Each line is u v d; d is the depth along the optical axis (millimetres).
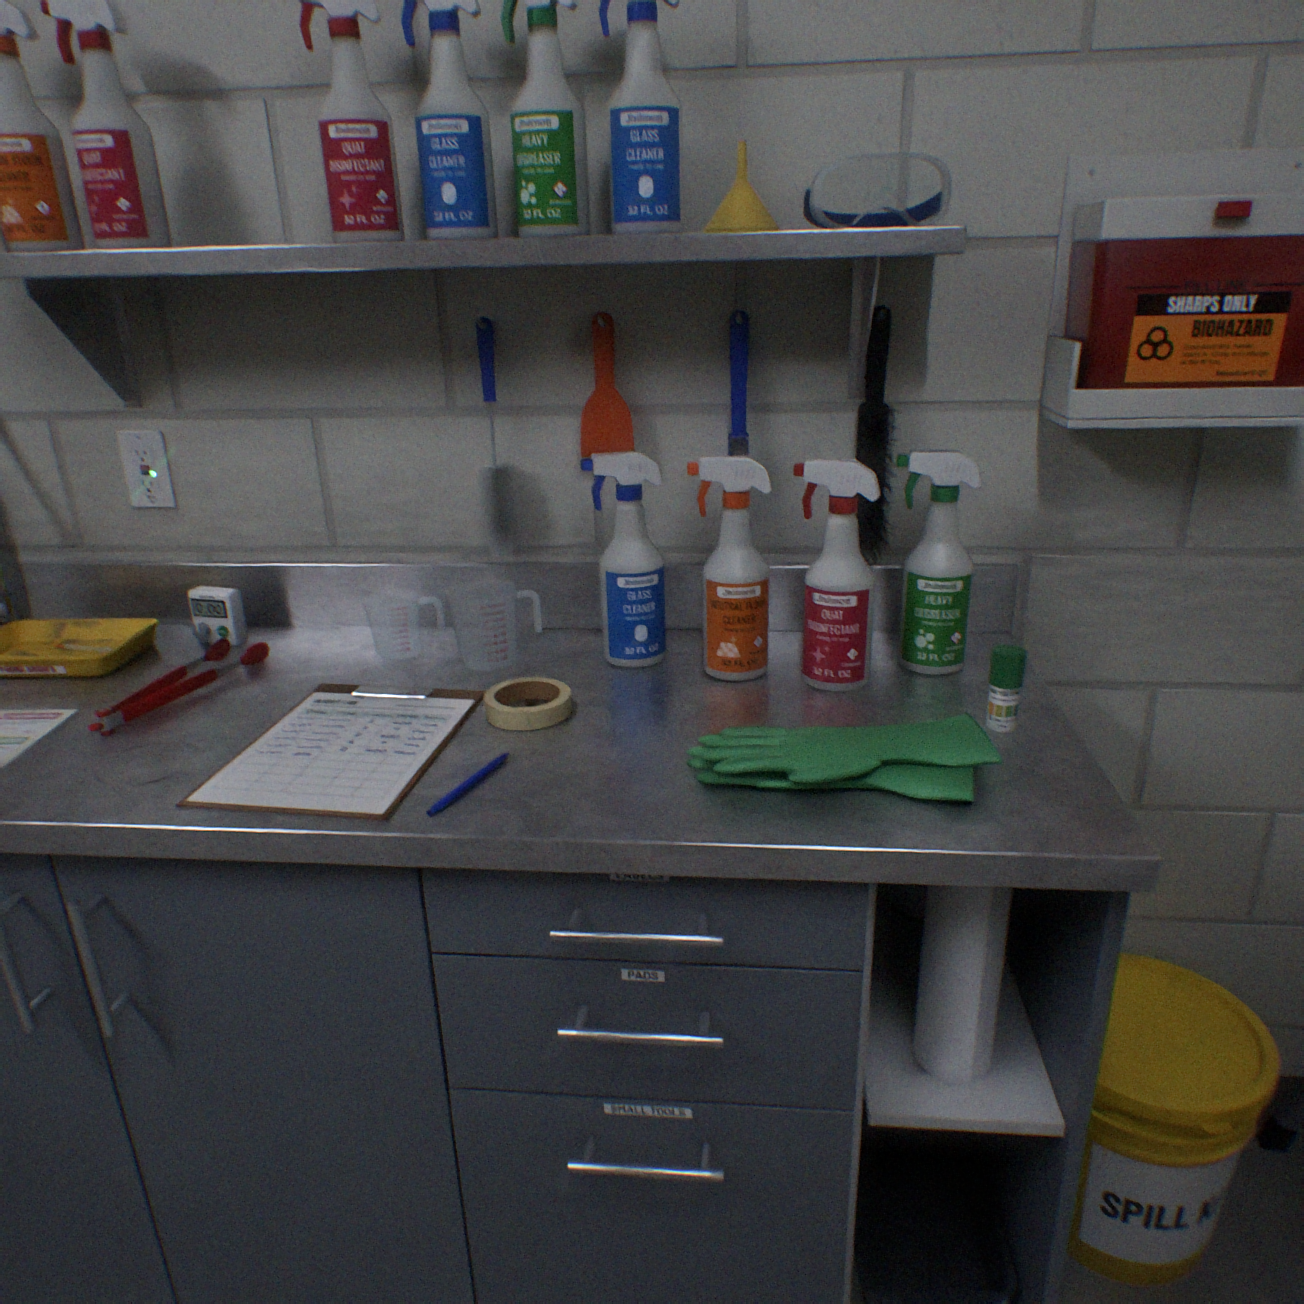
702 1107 1091
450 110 1149
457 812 1005
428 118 1156
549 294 1348
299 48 1269
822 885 974
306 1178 1190
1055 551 1411
